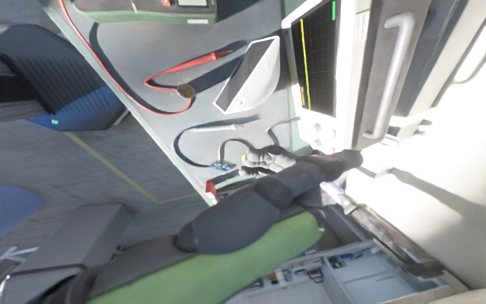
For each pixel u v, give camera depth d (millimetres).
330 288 1497
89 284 59
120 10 189
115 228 1353
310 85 251
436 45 247
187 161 403
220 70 278
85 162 1127
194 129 337
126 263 61
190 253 61
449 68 268
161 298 51
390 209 524
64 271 937
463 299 286
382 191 527
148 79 265
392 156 414
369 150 449
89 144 1042
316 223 73
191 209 1761
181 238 66
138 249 68
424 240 450
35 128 919
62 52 561
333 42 172
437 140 333
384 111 205
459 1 213
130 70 255
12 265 1833
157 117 314
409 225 478
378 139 288
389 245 323
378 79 200
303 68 246
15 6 614
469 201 321
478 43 239
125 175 1270
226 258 59
